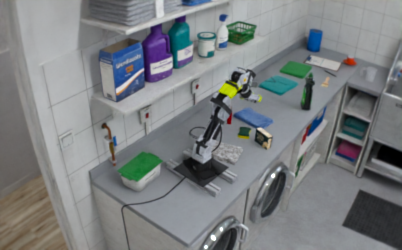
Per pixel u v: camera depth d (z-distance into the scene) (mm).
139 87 1718
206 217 1675
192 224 1636
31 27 1284
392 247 2559
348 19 3275
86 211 1932
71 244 1989
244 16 2541
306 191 3113
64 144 1636
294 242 2642
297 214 2885
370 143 3040
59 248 2513
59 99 1535
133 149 2046
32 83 1382
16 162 2925
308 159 3245
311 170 3352
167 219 1657
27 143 2962
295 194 3081
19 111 2789
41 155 1614
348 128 3200
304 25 3537
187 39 1895
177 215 1680
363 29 3226
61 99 1544
